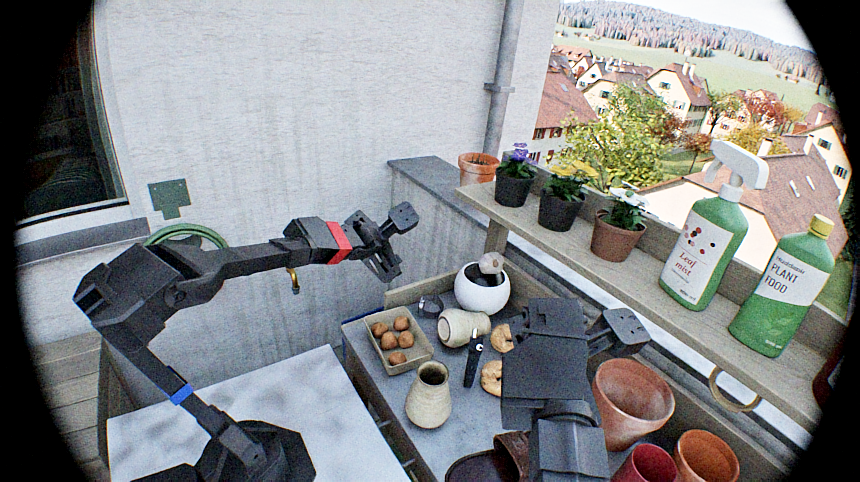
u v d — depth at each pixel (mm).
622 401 733
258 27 1092
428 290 1017
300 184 1426
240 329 1569
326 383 761
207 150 1177
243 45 1093
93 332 1123
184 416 649
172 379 368
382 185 1645
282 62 1184
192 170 1178
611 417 618
